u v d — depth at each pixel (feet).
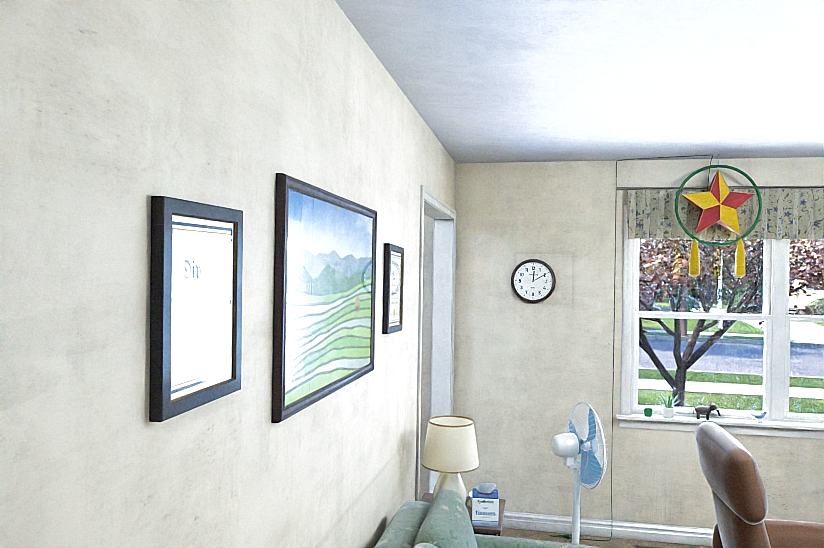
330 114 5.701
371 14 6.062
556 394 13.589
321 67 5.448
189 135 3.421
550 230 13.638
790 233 12.498
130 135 2.927
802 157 12.627
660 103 8.955
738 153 12.368
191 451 3.490
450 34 6.536
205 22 3.560
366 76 6.845
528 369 13.713
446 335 13.749
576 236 13.527
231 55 3.867
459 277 14.030
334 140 5.824
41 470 2.424
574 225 13.537
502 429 13.816
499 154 12.945
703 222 12.474
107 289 2.788
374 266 7.064
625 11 5.883
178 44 3.300
